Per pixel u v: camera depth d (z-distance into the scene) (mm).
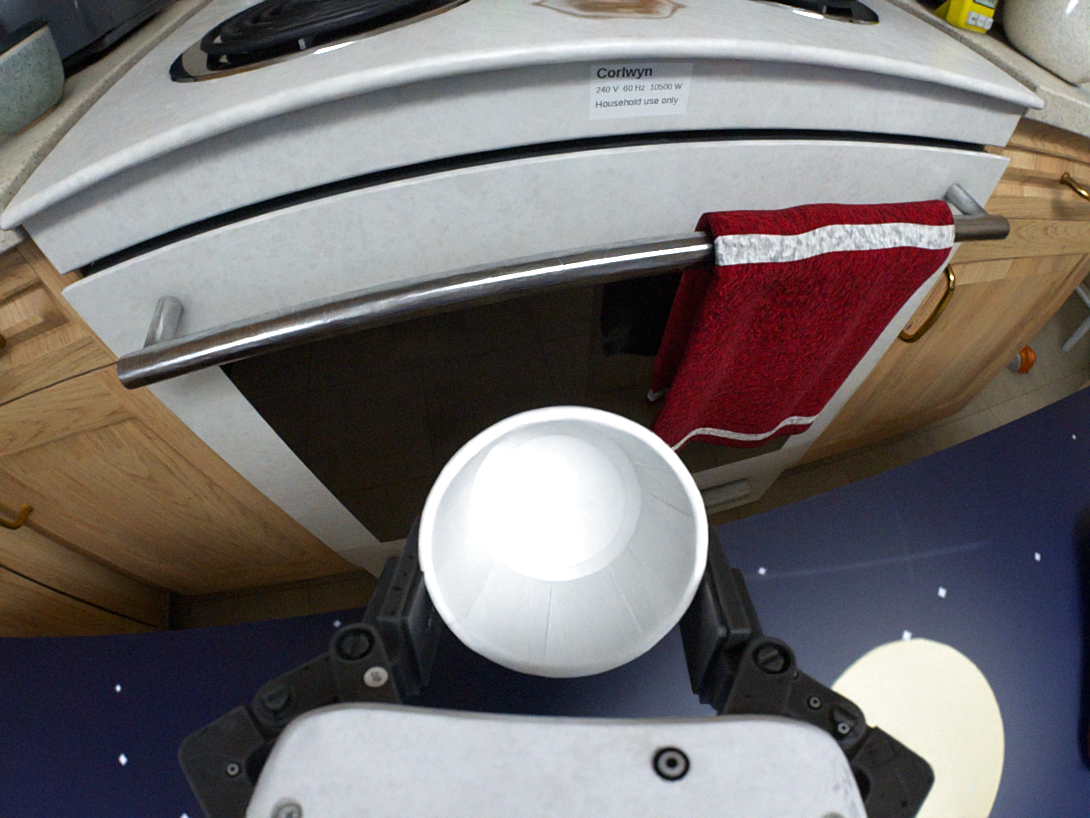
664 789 62
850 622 213
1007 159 309
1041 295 619
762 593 225
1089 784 136
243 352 245
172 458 469
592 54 212
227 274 267
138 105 221
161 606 878
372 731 70
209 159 216
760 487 908
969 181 328
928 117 282
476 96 233
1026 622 199
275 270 276
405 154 251
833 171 304
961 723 177
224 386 345
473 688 206
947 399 906
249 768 78
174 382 325
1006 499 241
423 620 119
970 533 232
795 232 265
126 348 284
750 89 255
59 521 501
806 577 227
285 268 278
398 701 89
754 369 368
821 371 396
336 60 209
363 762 64
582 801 60
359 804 58
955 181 326
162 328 251
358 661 96
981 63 274
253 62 221
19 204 174
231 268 265
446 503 131
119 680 195
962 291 549
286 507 528
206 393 345
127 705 188
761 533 241
